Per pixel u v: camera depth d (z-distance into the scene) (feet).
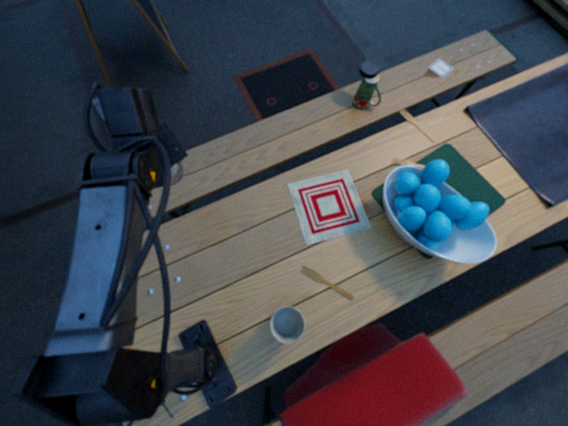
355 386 2.750
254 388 4.179
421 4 7.039
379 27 6.760
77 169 5.428
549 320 3.071
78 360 0.758
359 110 4.031
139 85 6.138
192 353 1.457
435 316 4.528
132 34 6.665
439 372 2.666
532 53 6.481
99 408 0.819
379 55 6.451
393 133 2.732
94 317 0.767
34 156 5.525
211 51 6.484
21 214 5.111
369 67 3.566
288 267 2.287
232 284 2.242
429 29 6.740
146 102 1.143
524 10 6.971
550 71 2.932
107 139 5.662
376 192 2.504
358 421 2.545
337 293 2.218
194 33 6.680
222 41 6.592
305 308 2.179
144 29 6.722
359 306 2.185
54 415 0.775
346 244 2.353
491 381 2.871
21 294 4.632
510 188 2.533
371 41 6.601
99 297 0.794
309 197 2.495
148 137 1.101
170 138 1.517
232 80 6.191
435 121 2.781
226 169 3.700
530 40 6.622
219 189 3.637
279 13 6.919
